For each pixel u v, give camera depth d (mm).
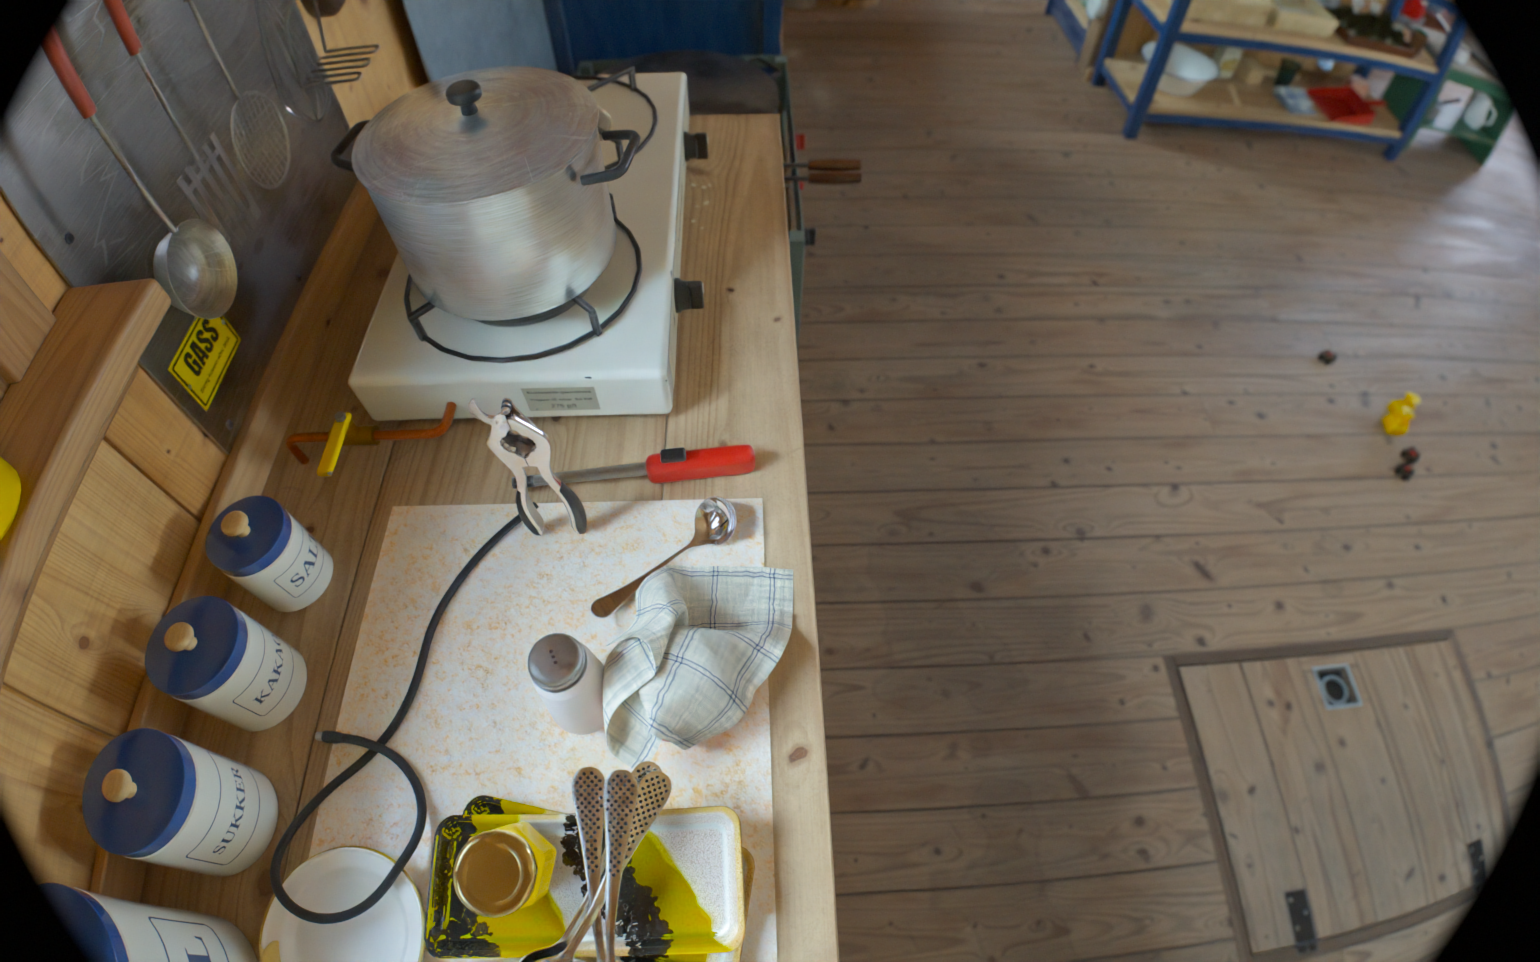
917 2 3176
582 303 673
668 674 510
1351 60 2246
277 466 707
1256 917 1202
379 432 674
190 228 536
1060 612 1549
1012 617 1544
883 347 1977
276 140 659
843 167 1351
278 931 463
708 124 1036
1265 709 1420
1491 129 2527
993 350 1971
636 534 662
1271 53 2659
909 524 1670
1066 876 1260
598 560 648
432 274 619
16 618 345
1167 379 1916
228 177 643
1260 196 2394
